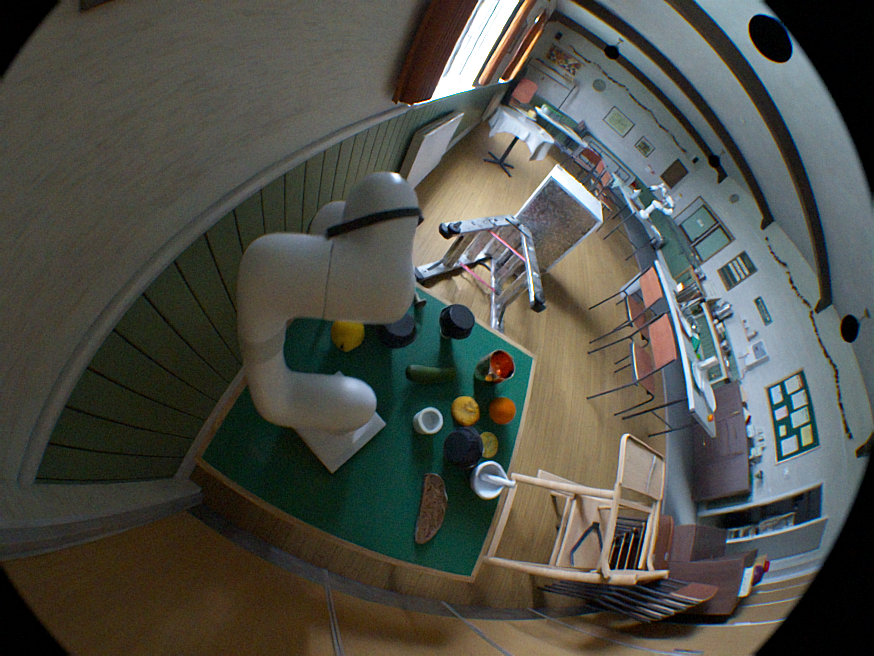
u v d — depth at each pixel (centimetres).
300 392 32.8
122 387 39.0
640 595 53.4
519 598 100.7
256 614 35.0
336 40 42.0
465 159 298.3
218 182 44.5
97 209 20.6
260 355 24.8
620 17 133.6
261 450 50.7
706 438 212.3
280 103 44.9
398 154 146.1
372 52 56.5
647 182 518.8
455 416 69.0
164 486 61.6
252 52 28.0
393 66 71.9
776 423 122.3
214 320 69.9
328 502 50.5
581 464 157.2
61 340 20.4
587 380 195.8
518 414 77.0
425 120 146.9
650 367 167.8
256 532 85.9
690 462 213.1
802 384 94.8
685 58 106.5
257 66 31.6
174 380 59.9
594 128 494.6
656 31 104.5
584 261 287.2
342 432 41.2
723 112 128.1
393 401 66.6
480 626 67.5
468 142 334.0
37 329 14.8
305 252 21.3
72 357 23.1
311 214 95.7
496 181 296.8
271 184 62.1
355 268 22.5
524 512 129.4
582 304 241.3
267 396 28.8
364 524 50.5
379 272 23.2
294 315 23.7
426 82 83.6
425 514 54.5
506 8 113.8
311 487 50.8
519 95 417.7
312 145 66.4
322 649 32.2
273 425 54.1
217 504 85.1
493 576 105.6
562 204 157.0
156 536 38.2
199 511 71.1
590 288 263.1
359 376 66.6
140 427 48.5
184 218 40.9
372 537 49.5
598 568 53.3
